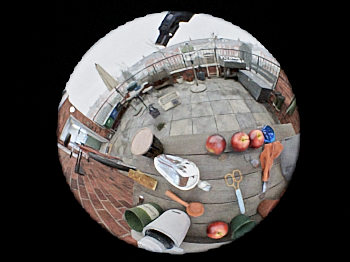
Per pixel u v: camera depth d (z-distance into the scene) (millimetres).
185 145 332
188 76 2264
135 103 2960
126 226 101
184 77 2426
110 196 296
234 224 71
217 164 249
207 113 1426
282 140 142
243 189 160
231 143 231
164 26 59
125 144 1800
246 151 225
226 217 122
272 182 100
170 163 265
